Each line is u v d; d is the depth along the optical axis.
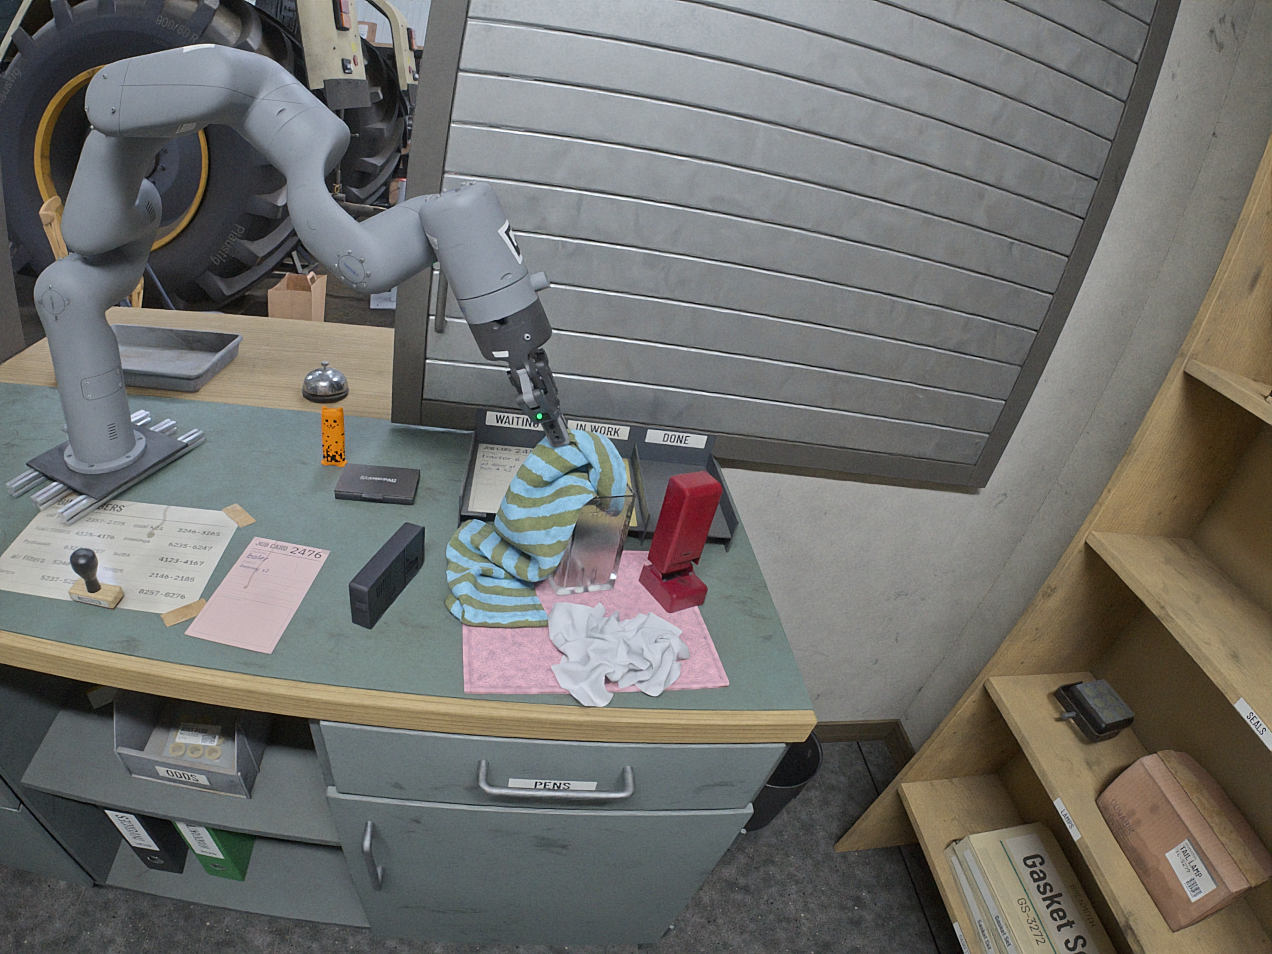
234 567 0.742
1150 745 0.987
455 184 0.896
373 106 4.570
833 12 0.801
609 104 0.856
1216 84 0.888
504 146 0.874
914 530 1.403
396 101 4.783
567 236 0.963
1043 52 0.838
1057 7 0.795
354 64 3.254
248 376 1.170
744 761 0.747
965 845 1.097
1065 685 1.057
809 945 1.265
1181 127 0.938
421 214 0.577
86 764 0.821
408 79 4.502
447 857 0.837
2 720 0.727
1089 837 0.819
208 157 2.906
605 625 0.769
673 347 1.079
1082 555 0.973
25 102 2.468
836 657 1.615
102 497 0.756
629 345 1.068
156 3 2.352
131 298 2.832
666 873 0.923
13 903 0.897
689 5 0.785
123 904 0.999
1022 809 1.260
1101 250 1.072
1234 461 0.904
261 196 3.019
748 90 0.860
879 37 0.824
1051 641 1.094
